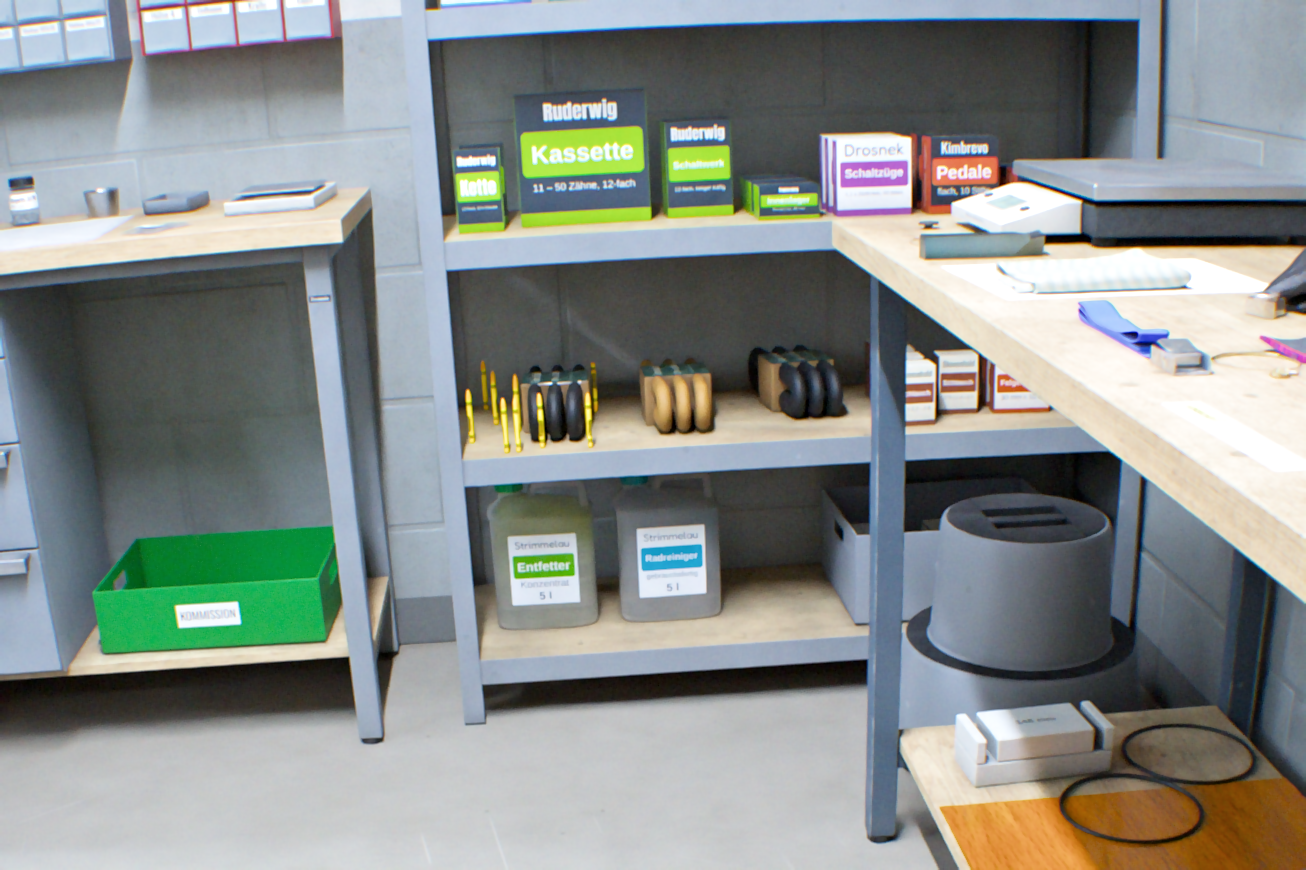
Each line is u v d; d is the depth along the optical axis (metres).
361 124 2.709
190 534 3.005
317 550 2.928
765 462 2.585
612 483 3.002
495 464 2.567
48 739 2.790
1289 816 1.944
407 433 2.943
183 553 2.927
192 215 2.525
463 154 2.456
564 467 2.574
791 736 2.641
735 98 2.719
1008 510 2.449
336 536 2.543
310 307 2.391
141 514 2.982
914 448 2.586
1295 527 0.786
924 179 2.480
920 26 2.677
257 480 2.966
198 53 2.642
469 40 2.659
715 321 2.883
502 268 2.826
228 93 2.674
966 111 2.742
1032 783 2.077
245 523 3.000
